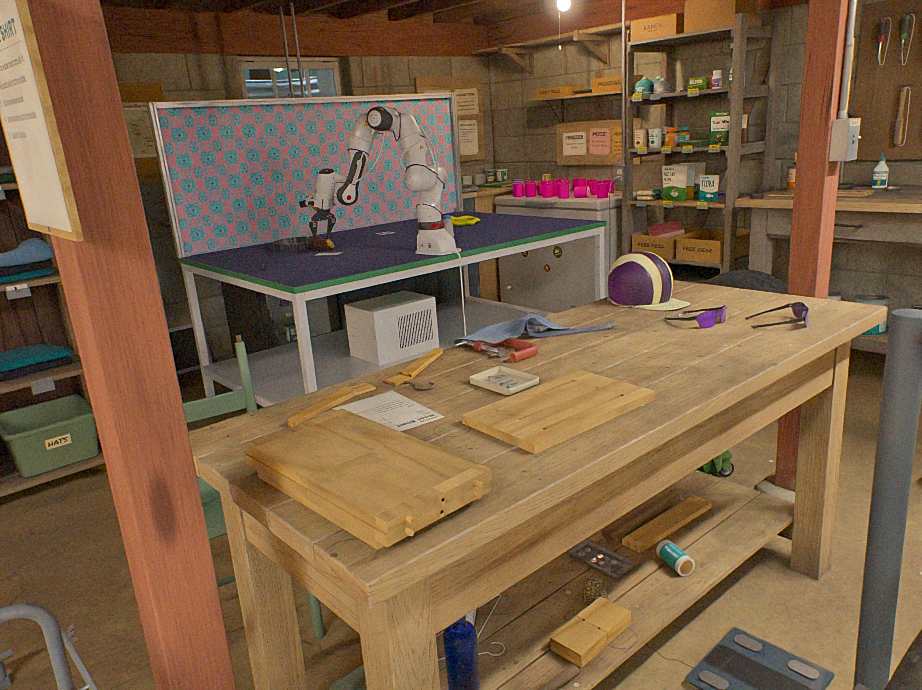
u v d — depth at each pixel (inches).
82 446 120.73
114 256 34.88
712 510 88.88
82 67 32.66
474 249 133.38
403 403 60.46
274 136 155.37
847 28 79.96
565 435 51.49
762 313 77.18
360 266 124.33
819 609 81.40
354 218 171.73
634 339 73.13
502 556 47.60
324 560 40.18
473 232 153.60
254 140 152.71
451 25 215.50
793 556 87.77
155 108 138.15
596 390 58.46
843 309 78.38
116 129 33.97
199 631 41.45
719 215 182.03
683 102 181.95
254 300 167.69
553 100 206.97
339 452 47.10
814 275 87.46
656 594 74.30
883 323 147.49
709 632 78.87
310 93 194.04
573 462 48.20
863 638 54.14
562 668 65.31
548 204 189.27
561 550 51.81
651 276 83.05
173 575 39.79
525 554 49.17
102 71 33.20
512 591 76.22
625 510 56.44
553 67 209.21
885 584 51.95
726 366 63.88
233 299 176.56
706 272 179.19
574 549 82.16
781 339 70.04
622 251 183.45
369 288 185.33
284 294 114.65
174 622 40.34
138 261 35.63
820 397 80.37
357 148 132.82
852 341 146.06
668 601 73.15
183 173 144.65
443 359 71.04
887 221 130.95
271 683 60.69
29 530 110.07
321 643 81.21
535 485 45.54
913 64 143.47
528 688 63.32
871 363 153.62
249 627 60.69
